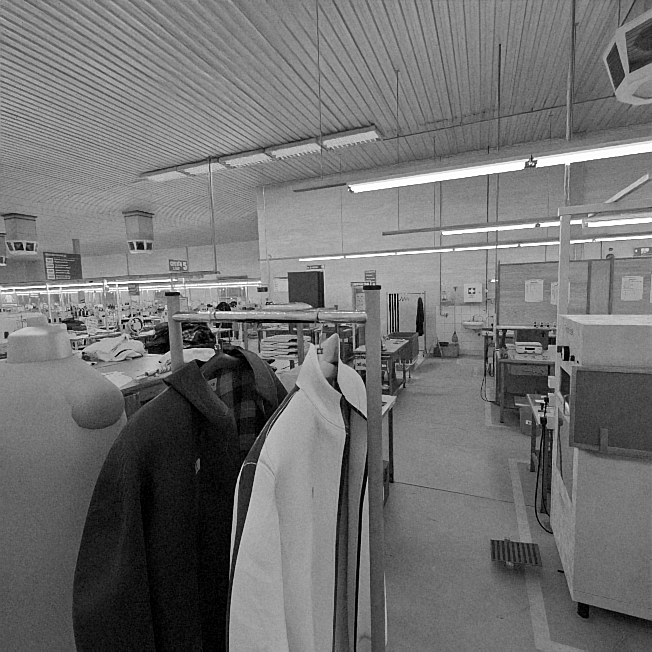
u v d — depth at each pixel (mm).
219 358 793
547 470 2701
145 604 577
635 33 3147
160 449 614
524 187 8288
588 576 1824
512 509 2798
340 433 638
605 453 1711
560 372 2239
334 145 7786
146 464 609
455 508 2832
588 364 1731
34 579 756
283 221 10737
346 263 10118
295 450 547
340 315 661
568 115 2280
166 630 621
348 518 806
